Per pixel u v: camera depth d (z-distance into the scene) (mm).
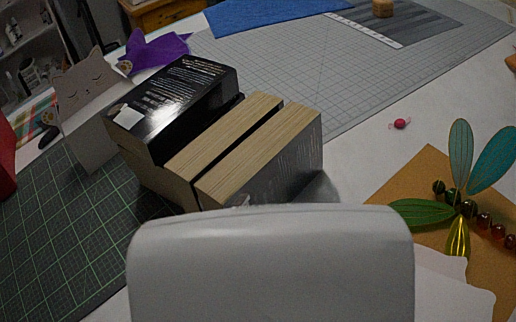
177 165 384
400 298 64
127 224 477
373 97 585
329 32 793
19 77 1894
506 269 320
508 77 582
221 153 390
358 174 475
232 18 947
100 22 2278
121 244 453
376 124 540
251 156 380
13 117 851
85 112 531
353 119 552
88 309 384
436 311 228
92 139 545
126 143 424
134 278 66
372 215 70
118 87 564
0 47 1682
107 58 953
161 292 65
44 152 658
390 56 678
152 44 890
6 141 642
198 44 862
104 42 2399
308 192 469
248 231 67
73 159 615
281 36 811
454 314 223
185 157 391
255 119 423
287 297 64
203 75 459
